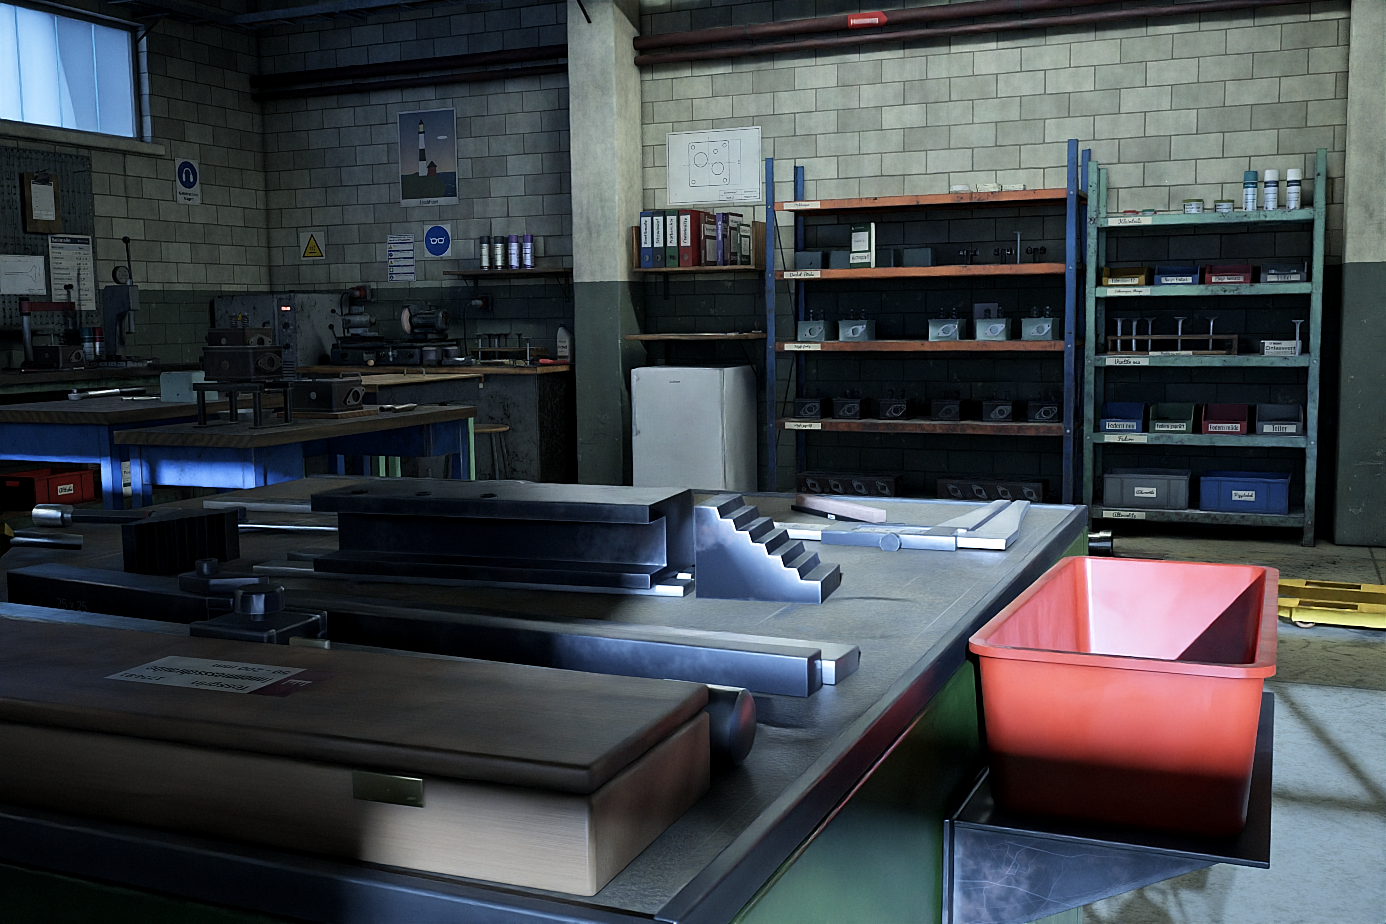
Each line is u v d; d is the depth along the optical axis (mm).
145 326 8283
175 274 8494
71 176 7717
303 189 9096
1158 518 6752
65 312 7705
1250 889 2705
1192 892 2695
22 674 444
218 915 374
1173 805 548
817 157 7681
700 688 417
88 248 7839
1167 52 6904
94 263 7883
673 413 7563
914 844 538
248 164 9061
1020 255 7295
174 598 618
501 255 8450
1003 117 7256
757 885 377
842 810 446
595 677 430
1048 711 563
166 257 8422
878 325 7642
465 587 747
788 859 401
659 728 385
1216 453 7009
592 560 740
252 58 9067
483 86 8477
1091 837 554
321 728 381
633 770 370
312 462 8516
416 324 8582
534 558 751
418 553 774
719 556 703
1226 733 536
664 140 8036
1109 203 7089
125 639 490
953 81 7340
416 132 8698
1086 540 993
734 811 407
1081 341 7006
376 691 417
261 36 9102
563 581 718
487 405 7970
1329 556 6235
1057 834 558
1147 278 6840
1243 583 796
